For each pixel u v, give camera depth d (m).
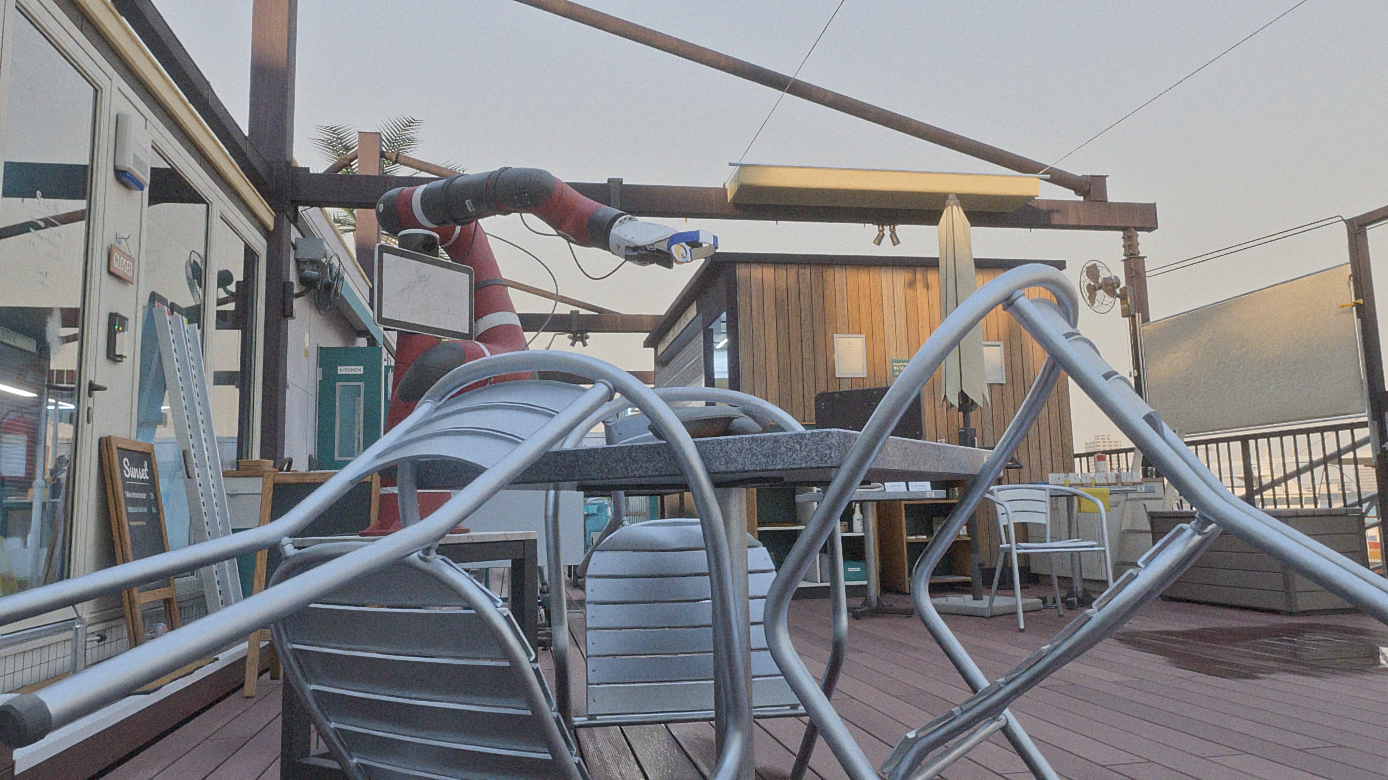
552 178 1.820
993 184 6.900
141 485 3.982
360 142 10.983
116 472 3.732
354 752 1.248
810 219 7.127
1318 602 5.242
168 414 6.026
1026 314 1.097
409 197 1.980
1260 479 6.223
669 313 9.682
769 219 7.100
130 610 3.681
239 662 3.888
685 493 9.490
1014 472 7.920
